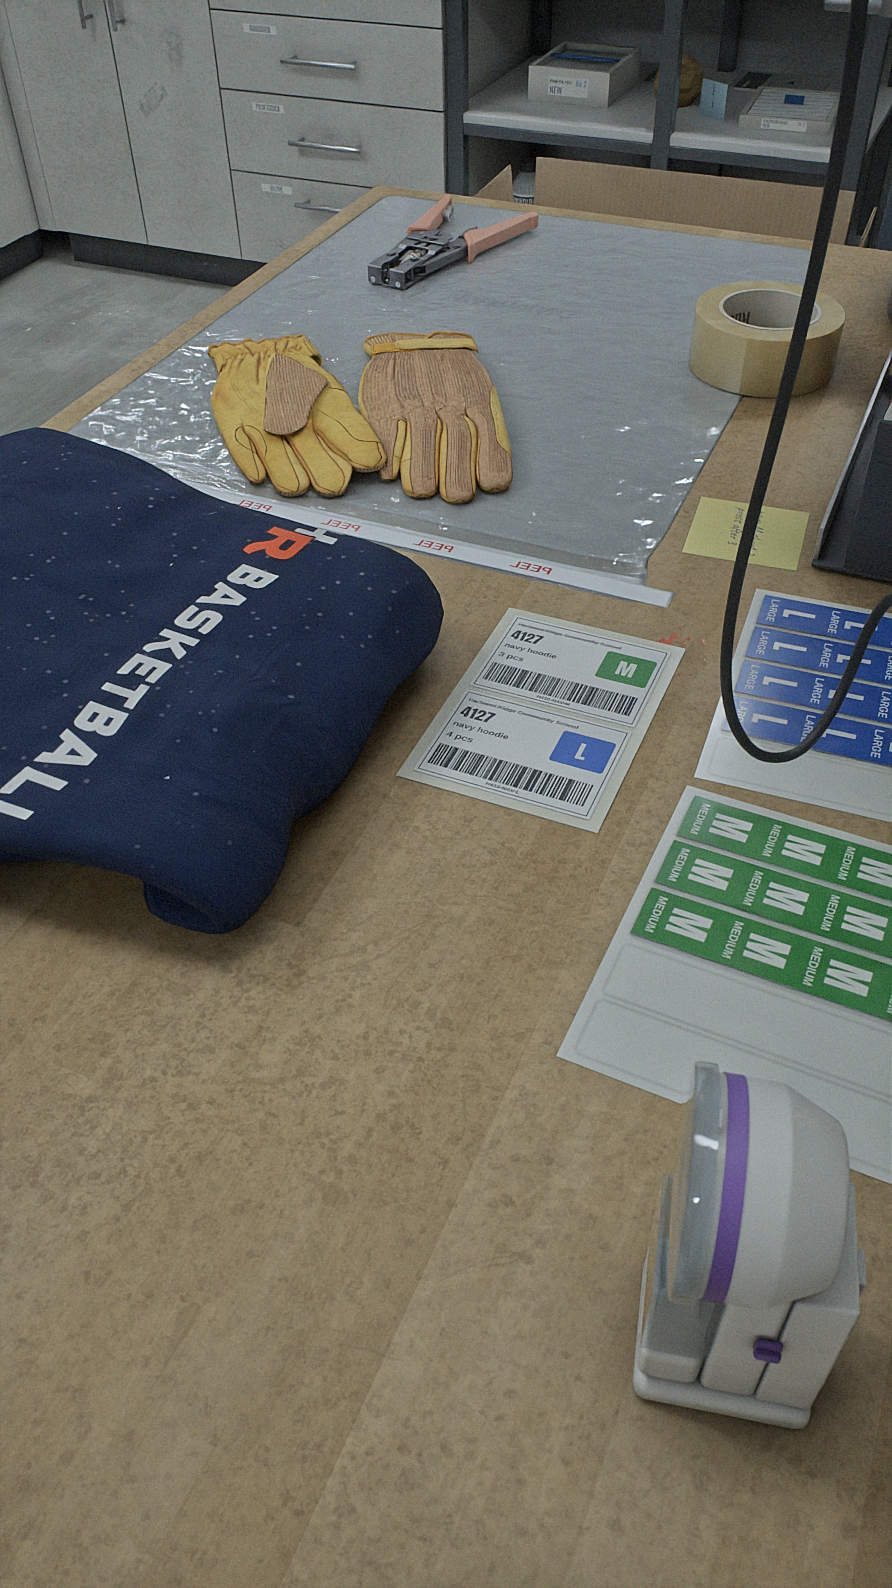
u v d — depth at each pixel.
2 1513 0.406
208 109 3.101
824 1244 0.336
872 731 0.681
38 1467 0.416
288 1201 0.485
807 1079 0.521
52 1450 0.420
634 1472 0.412
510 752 0.674
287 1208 0.483
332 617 0.668
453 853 0.621
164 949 0.579
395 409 0.937
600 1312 0.451
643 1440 0.419
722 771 0.661
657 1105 0.514
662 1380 0.422
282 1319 0.451
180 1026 0.547
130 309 3.368
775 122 2.721
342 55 2.879
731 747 0.675
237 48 2.969
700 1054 0.531
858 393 0.980
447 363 0.977
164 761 0.584
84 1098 0.521
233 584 0.683
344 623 0.667
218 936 0.584
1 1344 0.446
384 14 2.782
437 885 0.605
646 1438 0.420
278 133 3.068
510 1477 0.412
